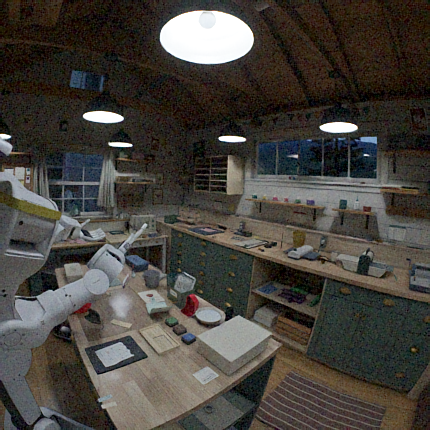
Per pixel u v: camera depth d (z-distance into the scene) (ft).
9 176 1.279
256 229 8.942
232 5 1.556
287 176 8.292
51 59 7.922
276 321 6.846
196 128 12.411
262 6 3.247
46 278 5.347
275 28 5.534
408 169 4.622
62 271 4.450
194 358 2.322
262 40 6.182
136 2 6.323
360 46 4.401
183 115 10.621
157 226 11.601
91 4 6.116
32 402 1.413
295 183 7.805
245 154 9.720
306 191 7.495
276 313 6.859
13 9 2.526
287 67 6.303
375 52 4.219
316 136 7.227
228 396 2.797
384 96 5.123
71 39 3.999
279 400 3.785
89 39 4.264
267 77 7.499
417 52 3.132
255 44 6.460
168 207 12.871
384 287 3.651
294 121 7.718
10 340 1.058
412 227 4.544
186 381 1.940
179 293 3.474
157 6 6.514
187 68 6.117
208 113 11.295
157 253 11.686
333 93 6.467
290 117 7.826
